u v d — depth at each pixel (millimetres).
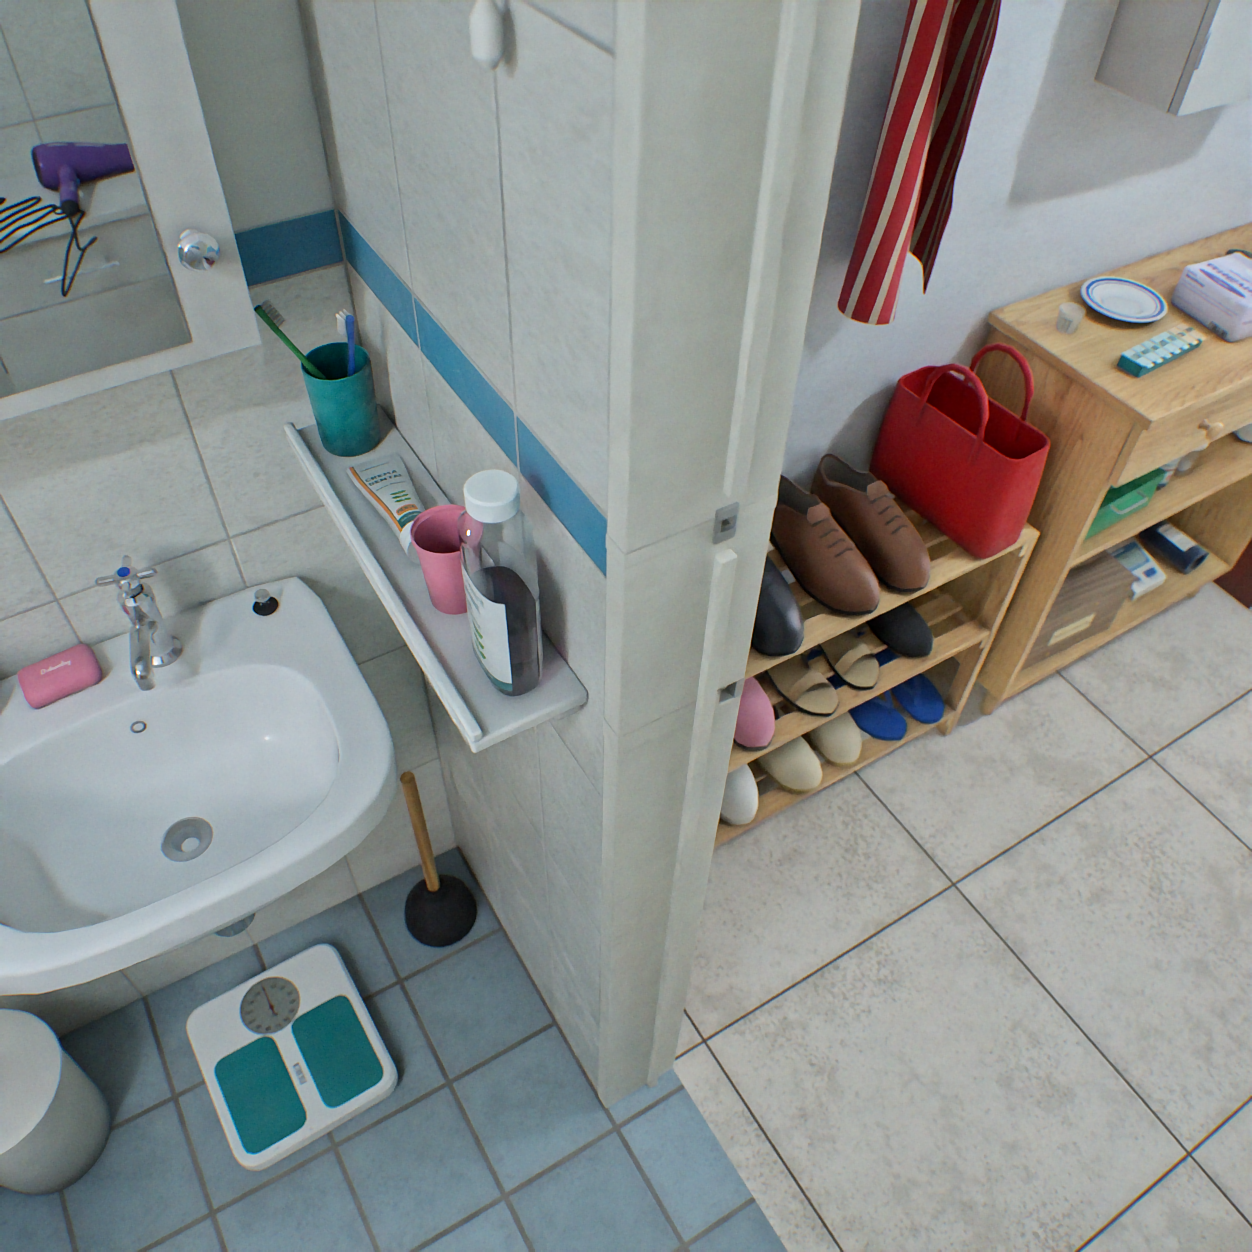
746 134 518
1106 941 1833
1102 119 1537
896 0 1193
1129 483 1835
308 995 1686
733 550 763
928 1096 1646
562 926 1366
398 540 980
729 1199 1538
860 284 1327
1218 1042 1709
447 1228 1501
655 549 711
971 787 2053
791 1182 1556
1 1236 1465
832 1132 1607
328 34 830
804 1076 1666
